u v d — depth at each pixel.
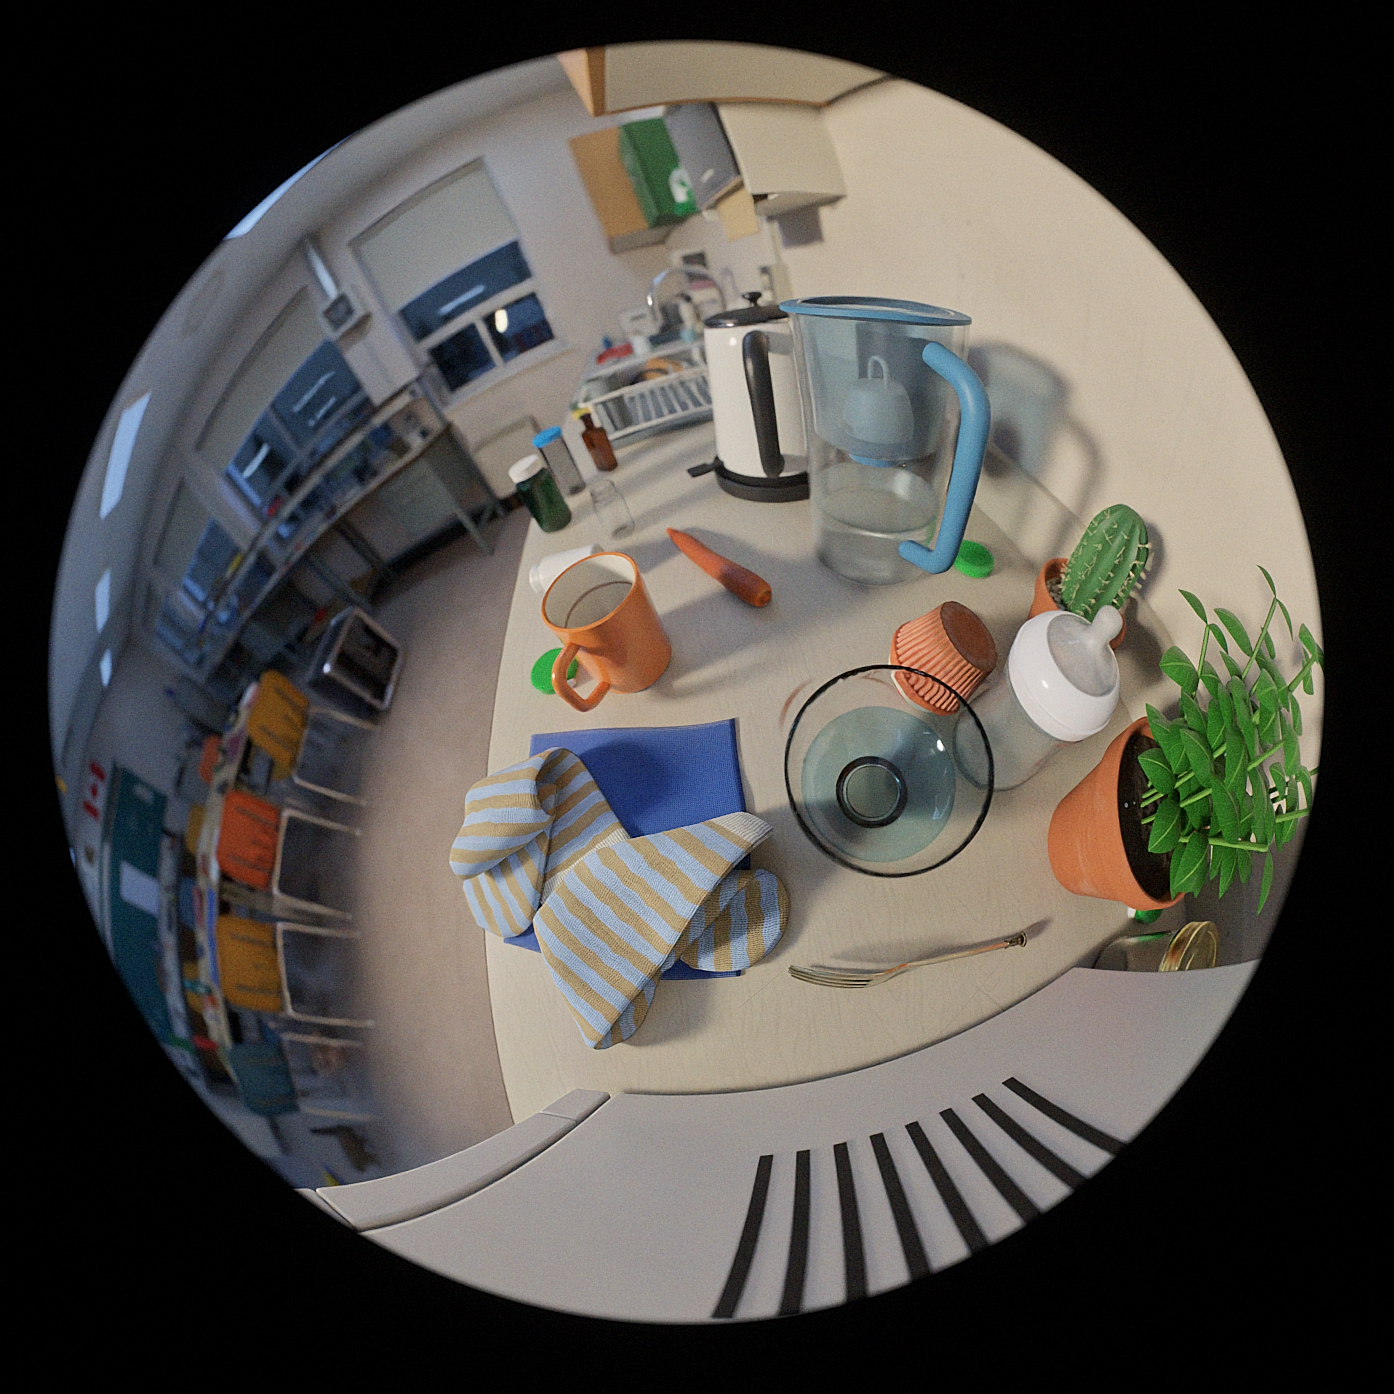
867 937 0.191
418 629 2.174
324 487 1.986
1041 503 0.243
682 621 0.360
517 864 0.259
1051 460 0.216
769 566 0.370
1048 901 0.155
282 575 1.820
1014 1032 0.093
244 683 3.090
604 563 0.298
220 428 0.944
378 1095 0.638
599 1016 0.178
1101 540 0.136
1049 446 0.209
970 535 0.328
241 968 0.441
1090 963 0.113
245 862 0.748
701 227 0.686
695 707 0.309
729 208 0.300
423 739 1.634
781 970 0.194
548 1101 0.160
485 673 1.738
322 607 2.577
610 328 1.673
